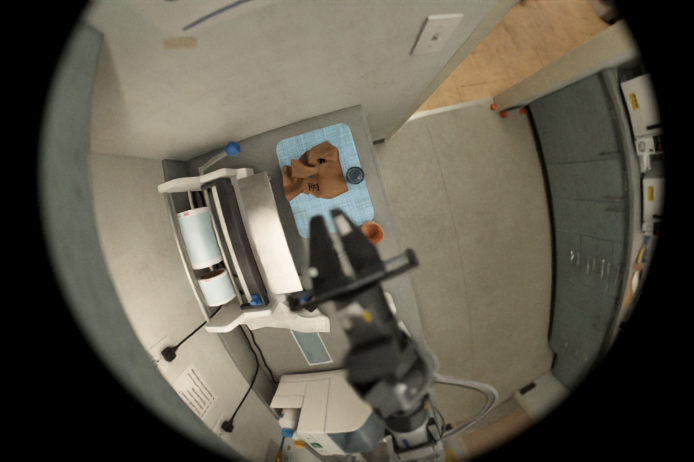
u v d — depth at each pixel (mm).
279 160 610
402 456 147
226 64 264
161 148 442
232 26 200
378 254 216
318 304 200
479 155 1527
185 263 425
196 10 153
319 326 590
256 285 472
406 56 395
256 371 534
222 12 172
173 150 488
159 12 130
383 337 144
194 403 262
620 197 711
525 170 1523
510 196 1515
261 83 352
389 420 148
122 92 200
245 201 532
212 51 226
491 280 1488
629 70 639
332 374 552
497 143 1530
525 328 1463
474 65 1555
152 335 285
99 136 250
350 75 425
